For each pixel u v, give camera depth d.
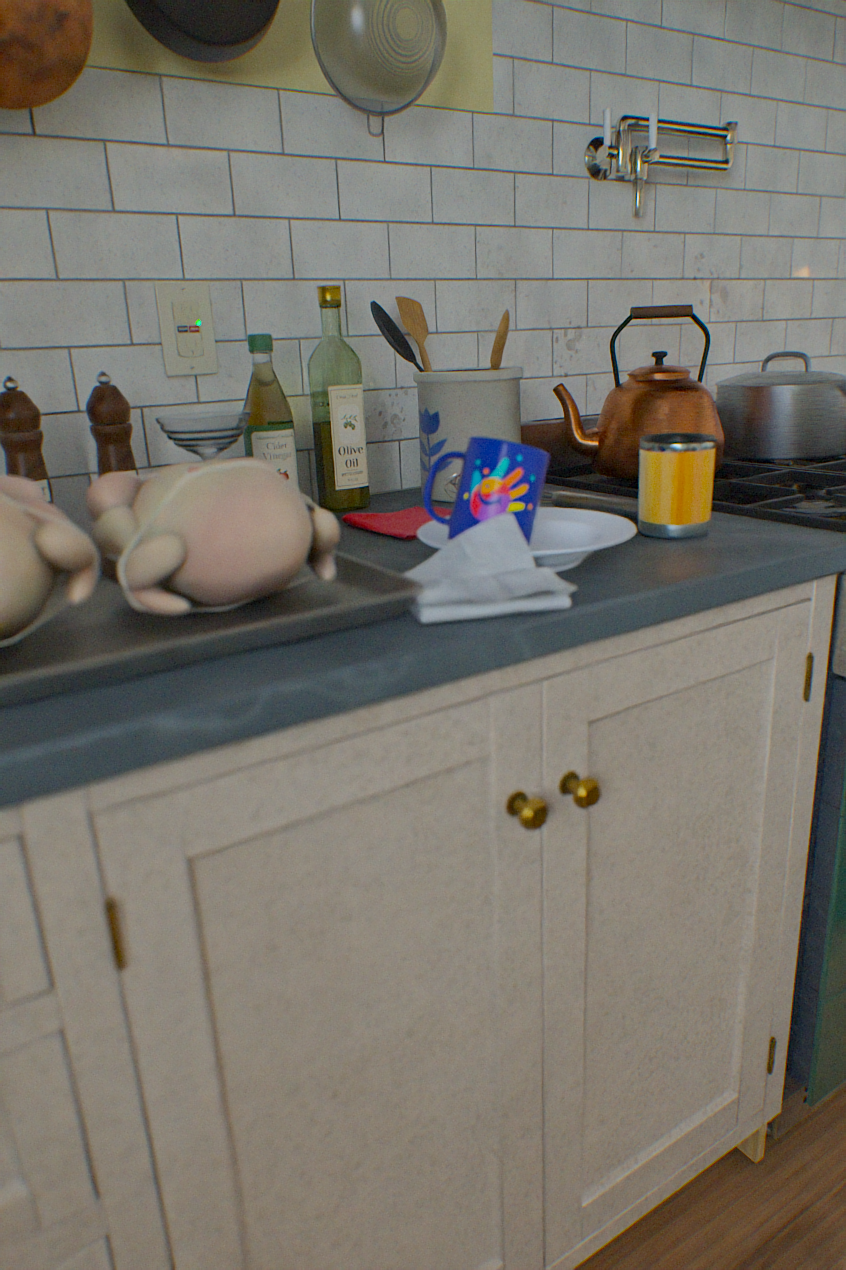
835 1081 1.202
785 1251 1.133
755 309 1.704
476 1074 0.860
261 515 0.683
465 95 1.268
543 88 1.335
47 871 0.569
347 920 0.726
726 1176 1.236
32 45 0.869
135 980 0.622
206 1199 0.703
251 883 0.666
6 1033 0.579
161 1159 0.670
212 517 0.675
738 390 1.449
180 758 0.573
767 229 1.670
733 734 0.958
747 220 1.635
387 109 1.210
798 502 1.132
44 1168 0.618
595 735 0.837
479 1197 0.908
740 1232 1.159
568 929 0.870
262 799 0.644
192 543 0.681
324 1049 0.745
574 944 0.881
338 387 1.153
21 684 0.572
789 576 0.884
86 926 0.592
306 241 1.192
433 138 1.256
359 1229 0.822
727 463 1.428
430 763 0.723
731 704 0.943
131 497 0.762
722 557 0.880
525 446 0.817
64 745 0.528
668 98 1.468
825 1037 1.154
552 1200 0.966
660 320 1.576
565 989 0.890
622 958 0.945
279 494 0.705
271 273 1.176
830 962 1.111
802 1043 1.187
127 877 0.600
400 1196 0.842
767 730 0.981
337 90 1.110
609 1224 1.041
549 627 0.721
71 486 1.103
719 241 1.609
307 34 1.128
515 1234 0.943
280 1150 0.745
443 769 0.732
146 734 0.554
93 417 1.017
